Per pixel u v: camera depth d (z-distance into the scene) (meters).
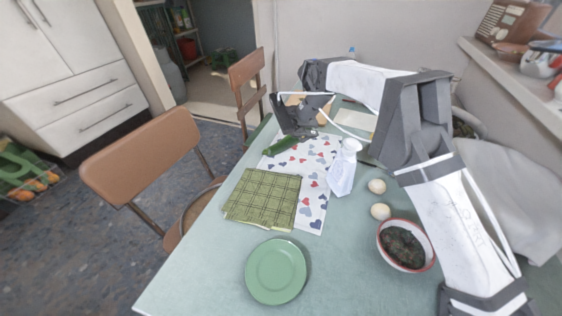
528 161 0.469
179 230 0.753
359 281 0.389
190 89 2.627
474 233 0.249
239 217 0.474
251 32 3.006
